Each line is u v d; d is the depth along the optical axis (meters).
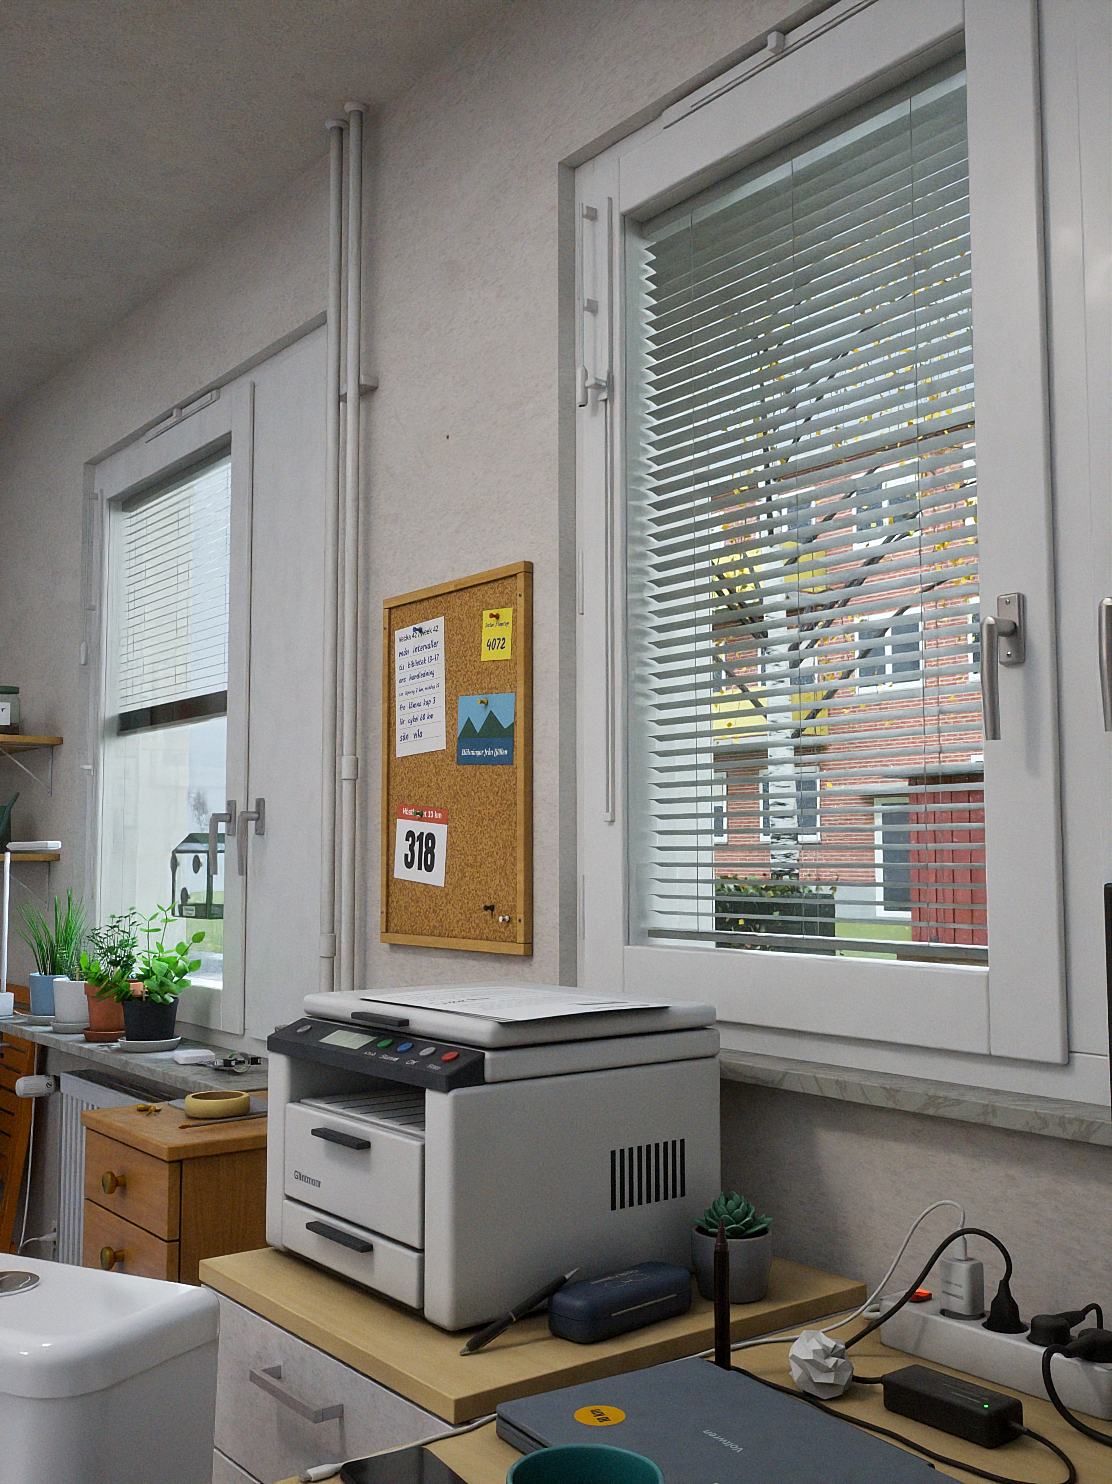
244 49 2.312
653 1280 1.382
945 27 1.547
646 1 1.929
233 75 2.389
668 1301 1.385
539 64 2.122
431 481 2.308
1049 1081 1.401
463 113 2.283
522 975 2.049
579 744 2.017
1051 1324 1.222
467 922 2.145
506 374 2.152
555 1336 1.339
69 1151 3.196
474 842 2.140
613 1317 1.332
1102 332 1.379
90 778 3.550
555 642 2.024
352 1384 1.322
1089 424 1.385
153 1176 1.976
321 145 2.625
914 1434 1.136
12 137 2.594
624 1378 1.194
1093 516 1.377
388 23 2.241
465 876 2.155
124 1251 2.047
